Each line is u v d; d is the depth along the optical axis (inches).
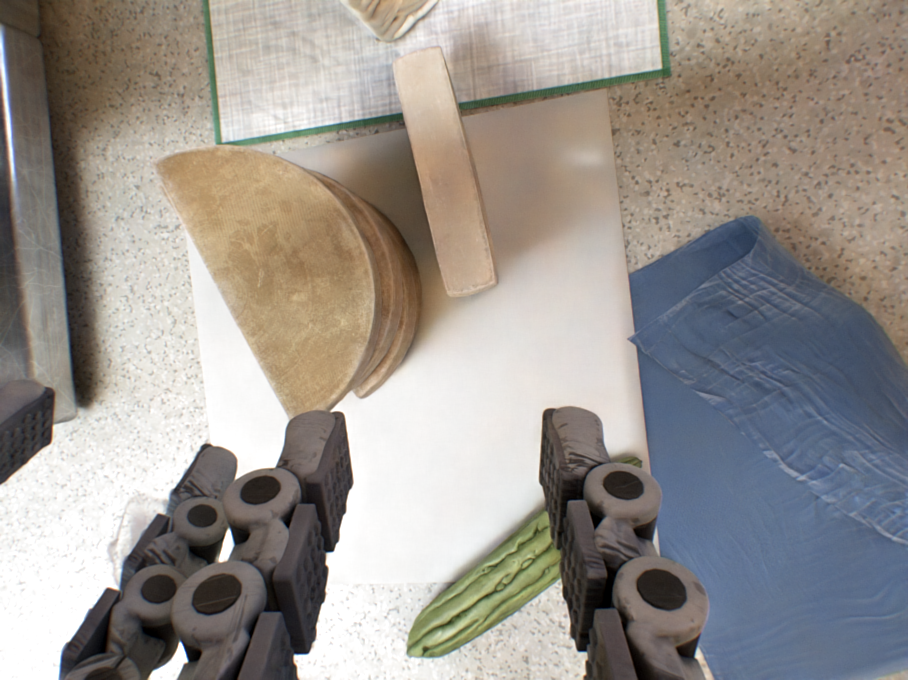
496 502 15.73
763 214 14.06
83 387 18.49
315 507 4.76
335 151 16.36
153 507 18.09
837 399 13.26
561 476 4.97
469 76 15.42
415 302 14.57
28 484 19.09
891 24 13.34
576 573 4.46
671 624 3.75
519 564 14.06
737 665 14.51
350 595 16.76
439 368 15.93
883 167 13.48
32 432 7.33
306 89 16.42
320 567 4.80
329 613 16.93
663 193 14.53
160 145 17.57
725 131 14.17
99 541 18.57
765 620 14.33
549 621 15.55
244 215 10.87
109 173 17.99
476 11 15.31
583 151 14.90
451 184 12.81
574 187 14.98
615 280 14.78
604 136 14.78
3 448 6.83
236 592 3.99
